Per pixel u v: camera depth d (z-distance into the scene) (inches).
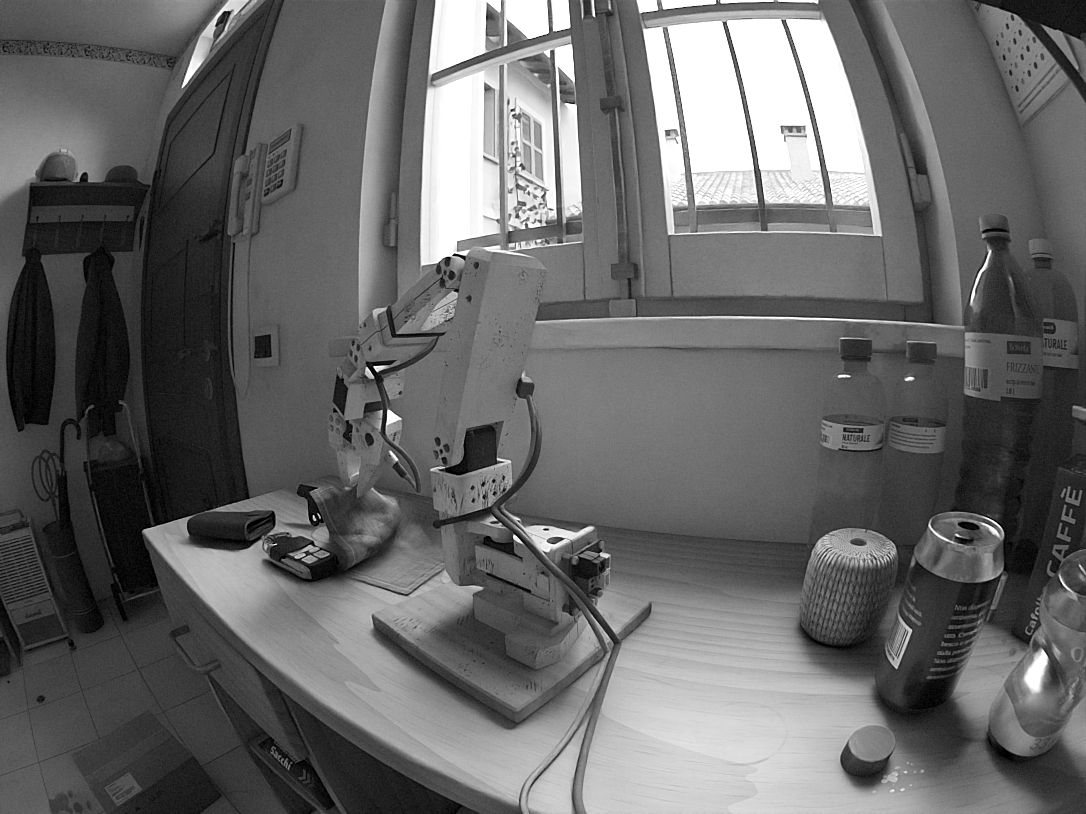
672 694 9.51
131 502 52.83
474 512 12.07
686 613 13.22
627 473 20.45
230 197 34.10
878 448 12.24
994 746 3.57
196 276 38.94
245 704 13.14
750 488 17.99
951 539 6.38
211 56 40.72
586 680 10.44
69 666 29.50
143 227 54.26
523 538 10.91
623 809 6.07
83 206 44.91
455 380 11.68
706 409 18.54
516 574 11.64
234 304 35.20
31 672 22.66
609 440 20.67
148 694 33.61
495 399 12.55
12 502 34.11
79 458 49.62
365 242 26.90
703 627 12.30
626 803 6.22
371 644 11.77
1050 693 2.81
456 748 7.94
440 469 13.01
